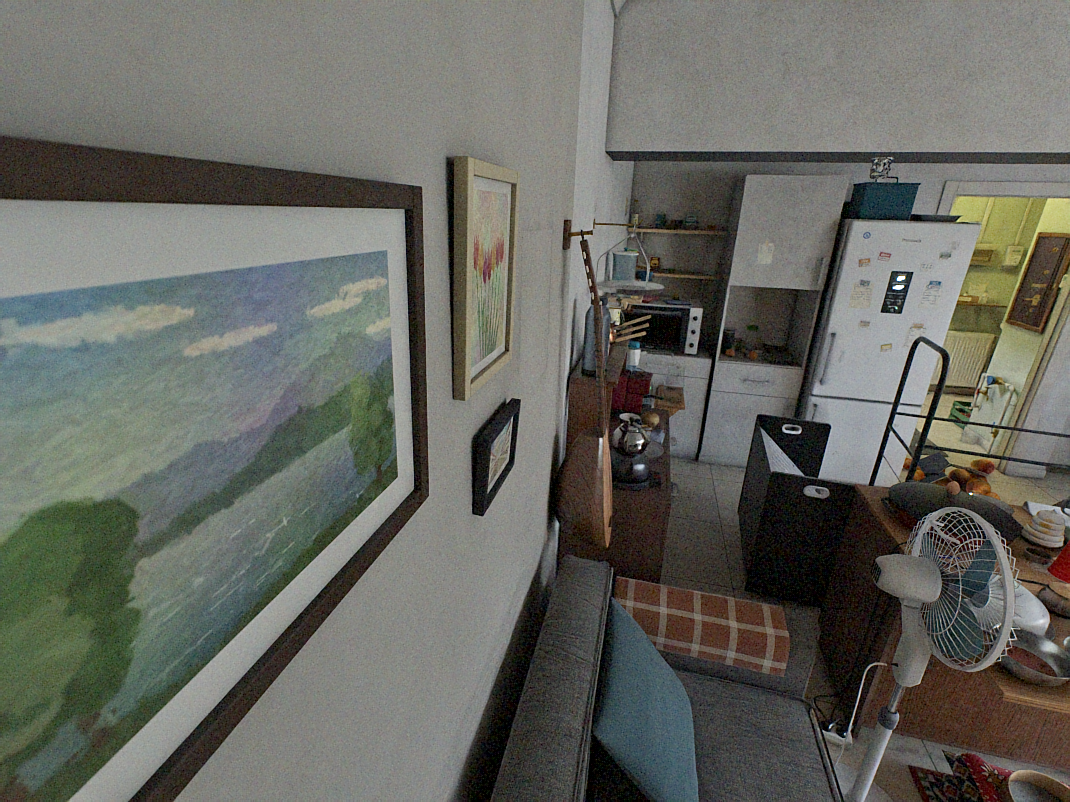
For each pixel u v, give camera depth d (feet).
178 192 0.818
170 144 0.896
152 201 0.780
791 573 7.972
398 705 2.143
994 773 5.281
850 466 11.545
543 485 5.007
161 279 0.843
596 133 5.847
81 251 0.720
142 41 0.830
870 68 5.807
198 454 0.963
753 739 4.699
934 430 15.503
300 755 1.488
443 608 2.557
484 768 3.857
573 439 5.952
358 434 1.515
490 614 3.509
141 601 0.889
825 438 9.474
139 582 0.880
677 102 6.379
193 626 1.009
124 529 0.840
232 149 1.023
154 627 0.922
